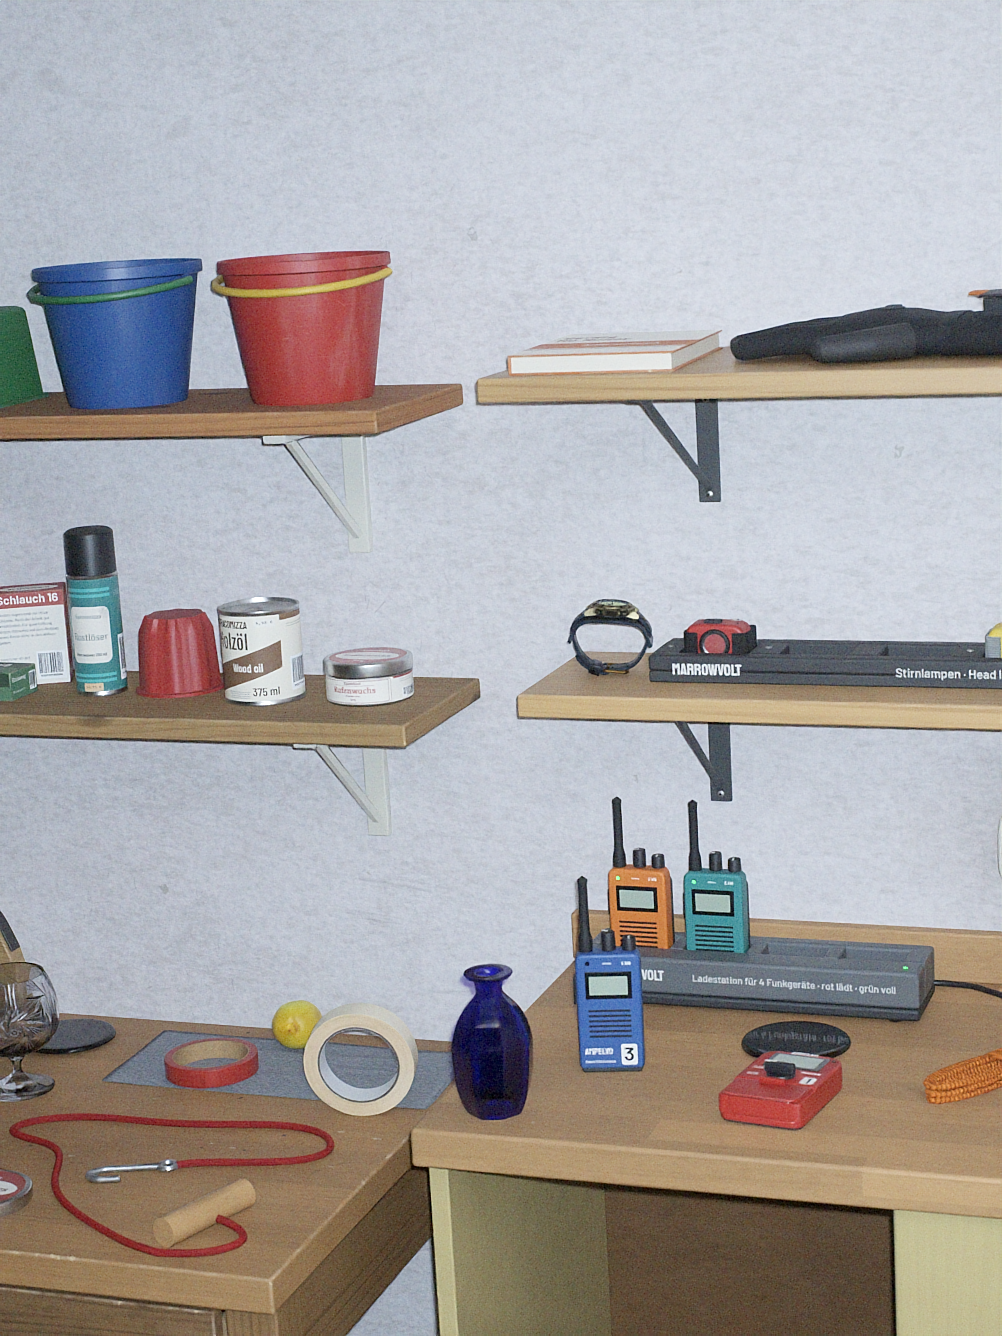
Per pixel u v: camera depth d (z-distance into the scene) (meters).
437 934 2.646
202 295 2.579
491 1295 2.309
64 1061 2.655
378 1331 2.776
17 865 2.803
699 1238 2.607
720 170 2.373
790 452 2.409
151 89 2.549
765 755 2.483
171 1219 2.185
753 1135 2.105
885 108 2.310
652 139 2.389
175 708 2.502
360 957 2.683
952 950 2.441
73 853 2.775
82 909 2.787
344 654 2.504
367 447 2.554
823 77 2.323
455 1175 2.215
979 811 2.423
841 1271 2.561
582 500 2.490
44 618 2.636
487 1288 2.299
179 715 2.469
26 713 2.517
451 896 2.631
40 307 2.644
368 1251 2.367
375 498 2.563
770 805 2.492
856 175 2.332
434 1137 2.154
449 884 2.629
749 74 2.345
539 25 2.402
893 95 2.305
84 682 2.578
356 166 2.494
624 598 2.497
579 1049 2.263
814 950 2.425
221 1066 2.552
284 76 2.499
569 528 2.500
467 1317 2.251
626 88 2.387
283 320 2.347
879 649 2.323
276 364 2.366
